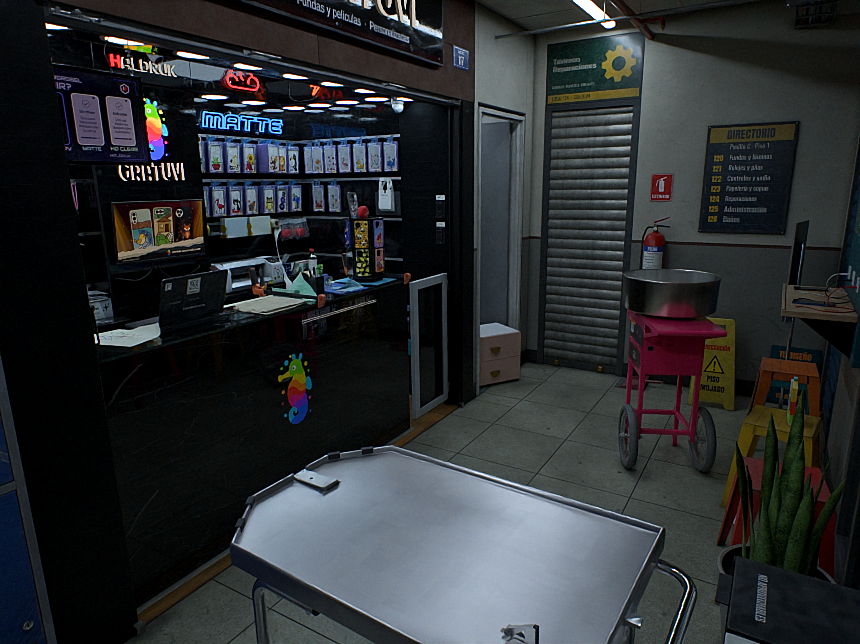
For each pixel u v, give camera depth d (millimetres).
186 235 3420
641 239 4430
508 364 4584
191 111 3446
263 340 2602
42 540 1761
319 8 2456
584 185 4587
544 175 4722
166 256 3334
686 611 966
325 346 2972
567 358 4969
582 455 3387
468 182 3852
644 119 4245
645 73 4178
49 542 1780
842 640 1276
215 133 3850
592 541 1107
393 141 3989
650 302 2988
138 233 3160
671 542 2563
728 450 3425
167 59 3281
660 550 1100
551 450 3456
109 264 3126
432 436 3669
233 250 4084
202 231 3510
